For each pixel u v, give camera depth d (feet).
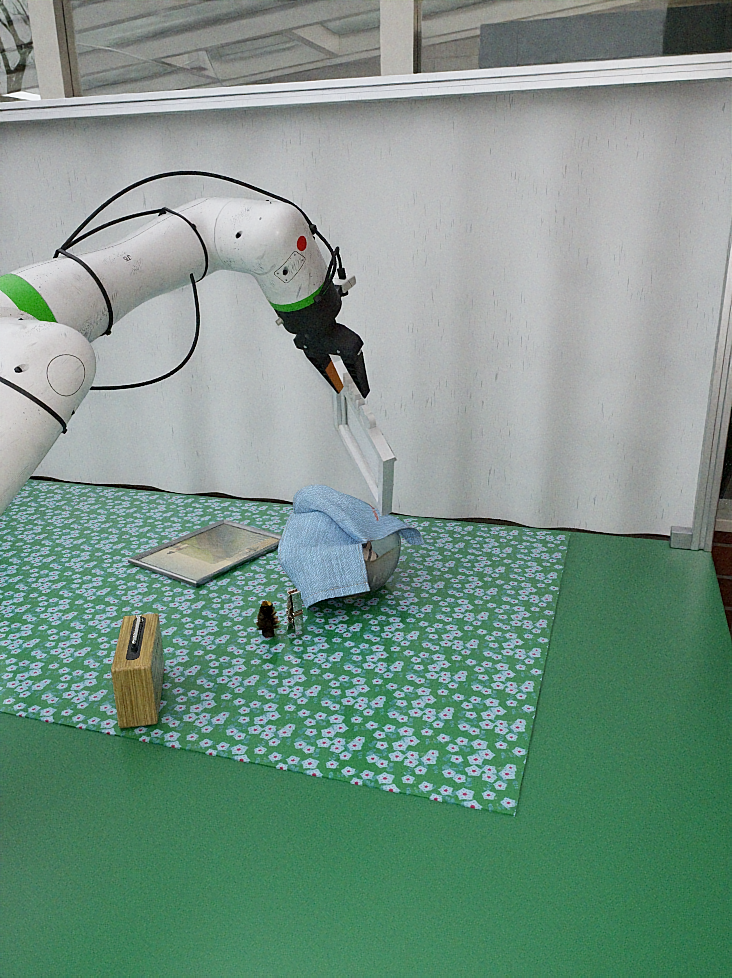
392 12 5.306
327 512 4.890
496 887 2.707
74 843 2.927
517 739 3.453
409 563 5.220
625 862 2.802
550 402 5.500
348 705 3.713
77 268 3.343
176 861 2.838
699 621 4.441
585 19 7.215
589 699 3.745
